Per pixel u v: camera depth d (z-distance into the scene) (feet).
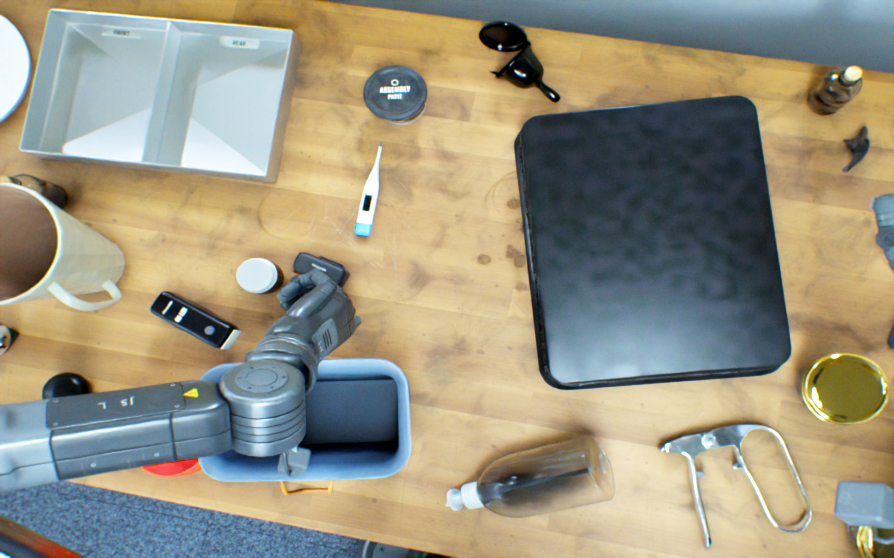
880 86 3.251
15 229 3.158
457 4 4.108
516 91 3.380
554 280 3.071
